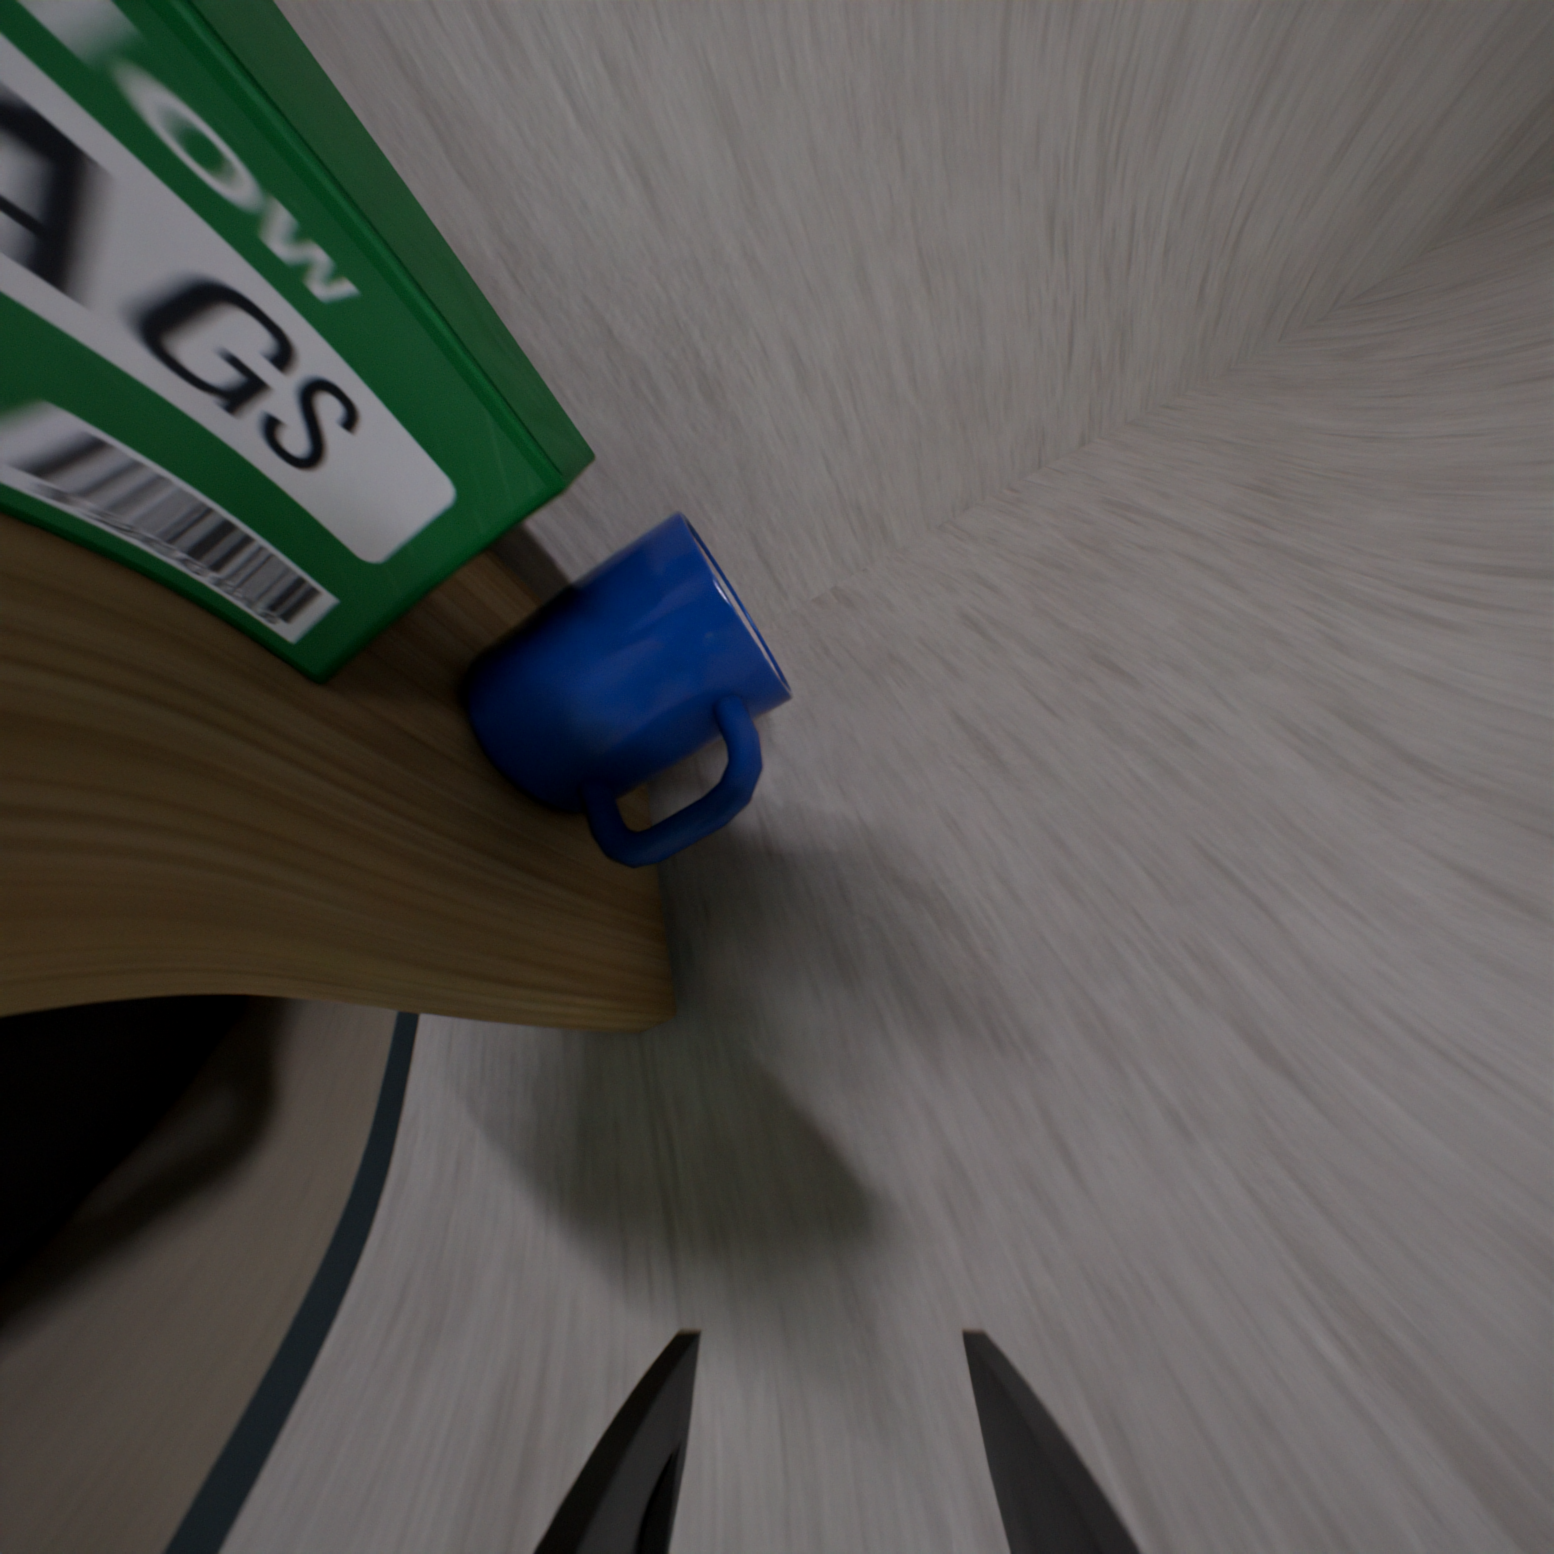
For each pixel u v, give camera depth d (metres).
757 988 0.148
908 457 0.239
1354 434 0.182
